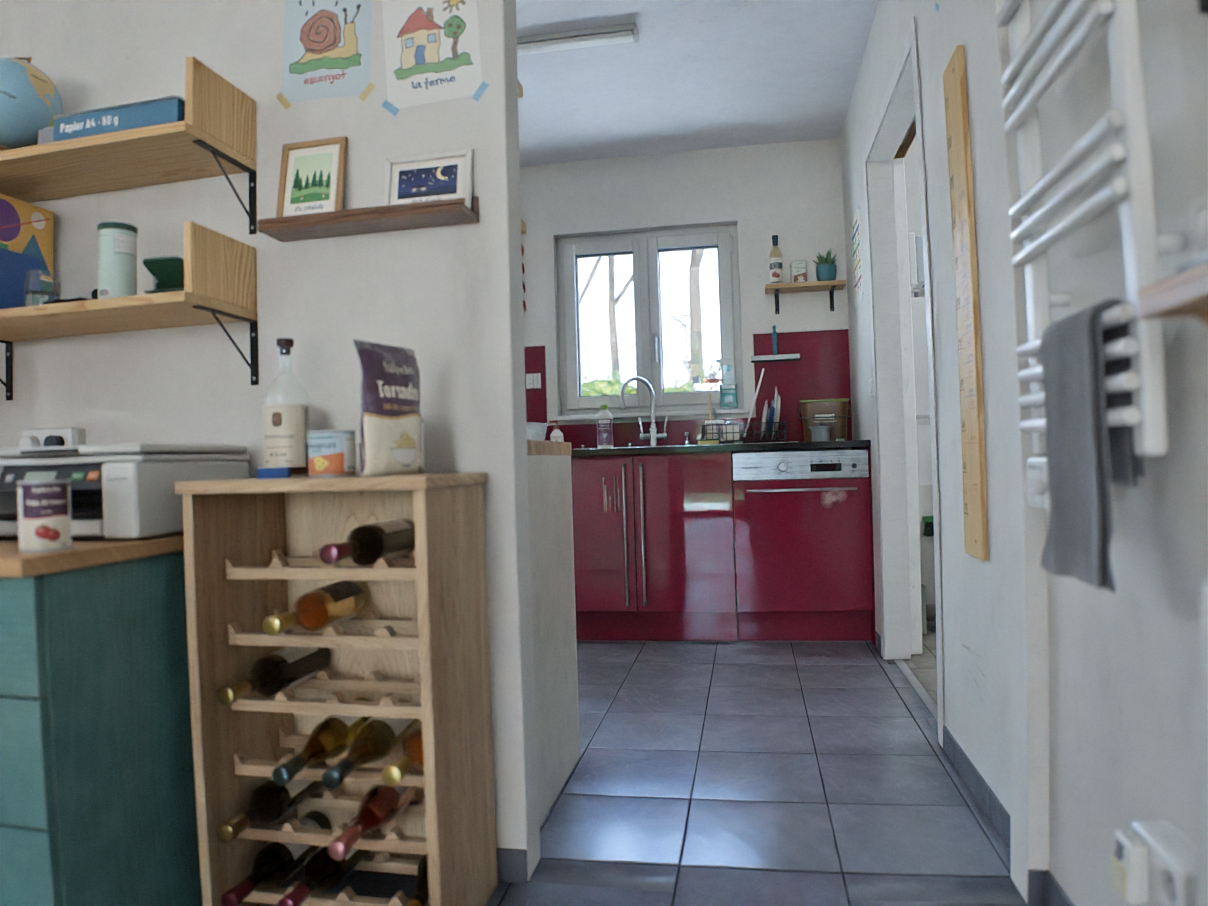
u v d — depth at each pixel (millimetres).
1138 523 1071
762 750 2284
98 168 1631
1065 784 1342
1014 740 1498
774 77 3407
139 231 1756
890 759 2171
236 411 1709
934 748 2235
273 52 1701
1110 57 954
